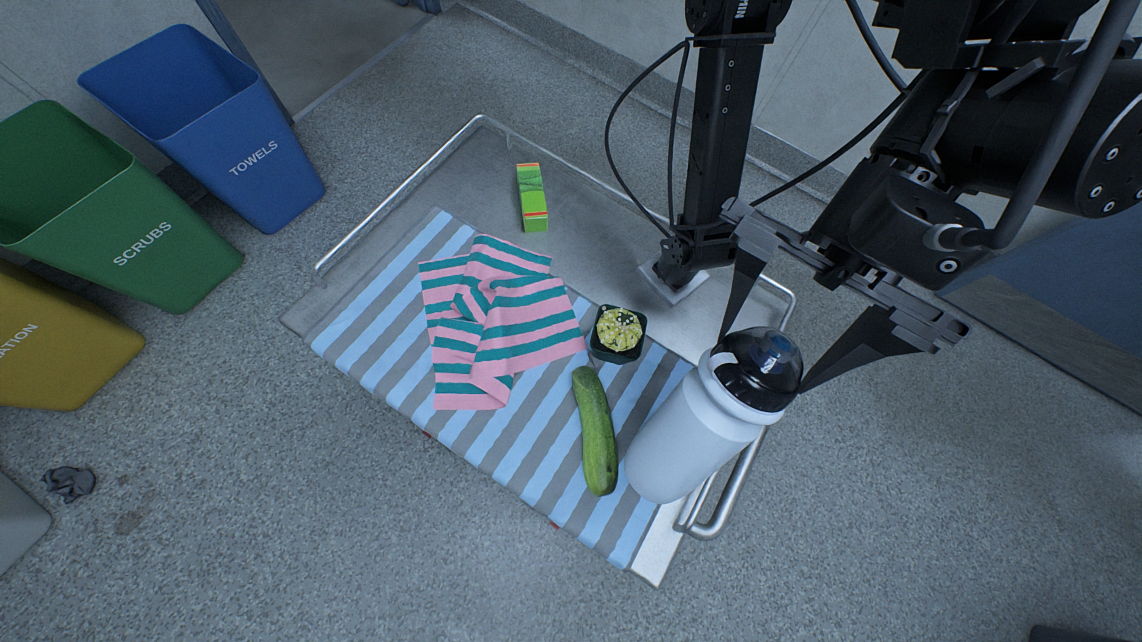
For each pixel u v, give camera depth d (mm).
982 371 1637
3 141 1088
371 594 1186
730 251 544
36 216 1213
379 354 578
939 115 220
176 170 1499
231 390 1353
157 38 1232
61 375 1196
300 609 1158
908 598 1312
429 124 1835
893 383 1582
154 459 1260
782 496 1391
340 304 600
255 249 1541
